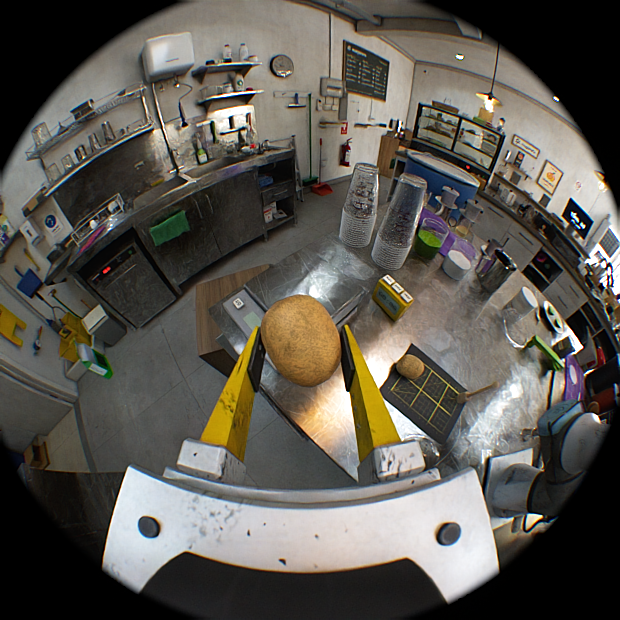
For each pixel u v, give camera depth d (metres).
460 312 0.407
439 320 0.397
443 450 0.243
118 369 1.164
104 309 1.100
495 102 0.525
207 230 1.371
